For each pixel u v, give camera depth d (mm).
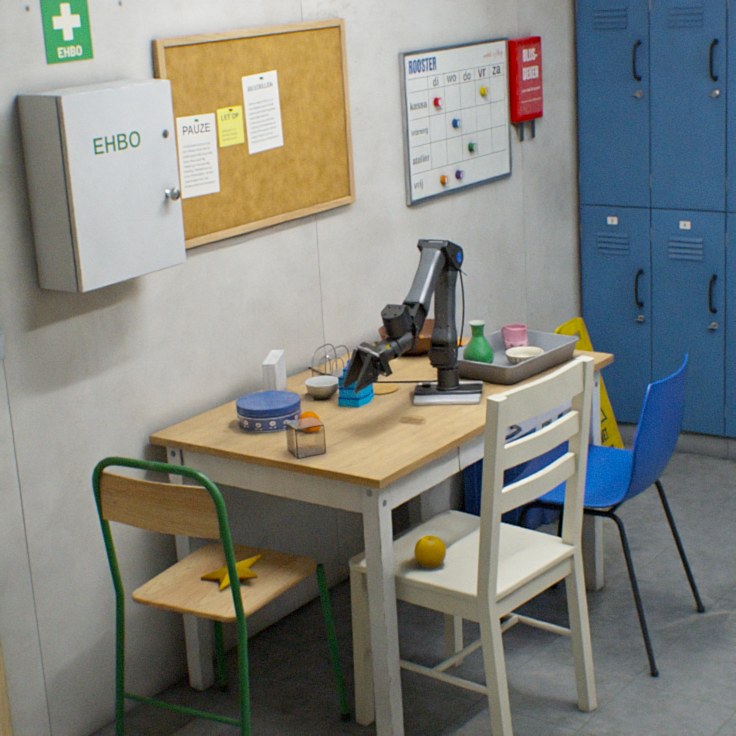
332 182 4405
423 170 4792
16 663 3615
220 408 4076
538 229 5473
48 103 3364
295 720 3867
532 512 4992
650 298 5588
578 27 5485
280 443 3749
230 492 4203
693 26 5221
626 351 5706
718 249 5375
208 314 4044
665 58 5313
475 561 3664
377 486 3455
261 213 4156
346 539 4692
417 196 4780
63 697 3758
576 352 4412
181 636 4100
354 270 4568
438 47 4778
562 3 5433
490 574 3434
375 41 4526
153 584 3647
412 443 3686
